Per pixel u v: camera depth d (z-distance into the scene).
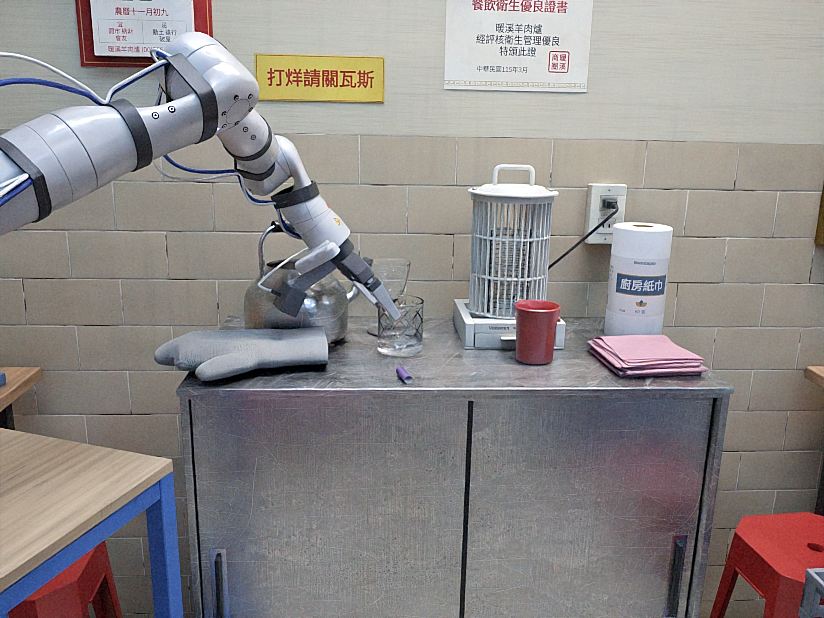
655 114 1.537
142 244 1.539
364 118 1.504
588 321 1.594
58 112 0.772
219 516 1.219
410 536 1.250
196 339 1.225
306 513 1.227
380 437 1.201
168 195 1.517
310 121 1.499
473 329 1.371
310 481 1.213
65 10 1.418
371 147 1.519
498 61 1.490
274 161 1.139
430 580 1.274
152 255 1.546
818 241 1.611
